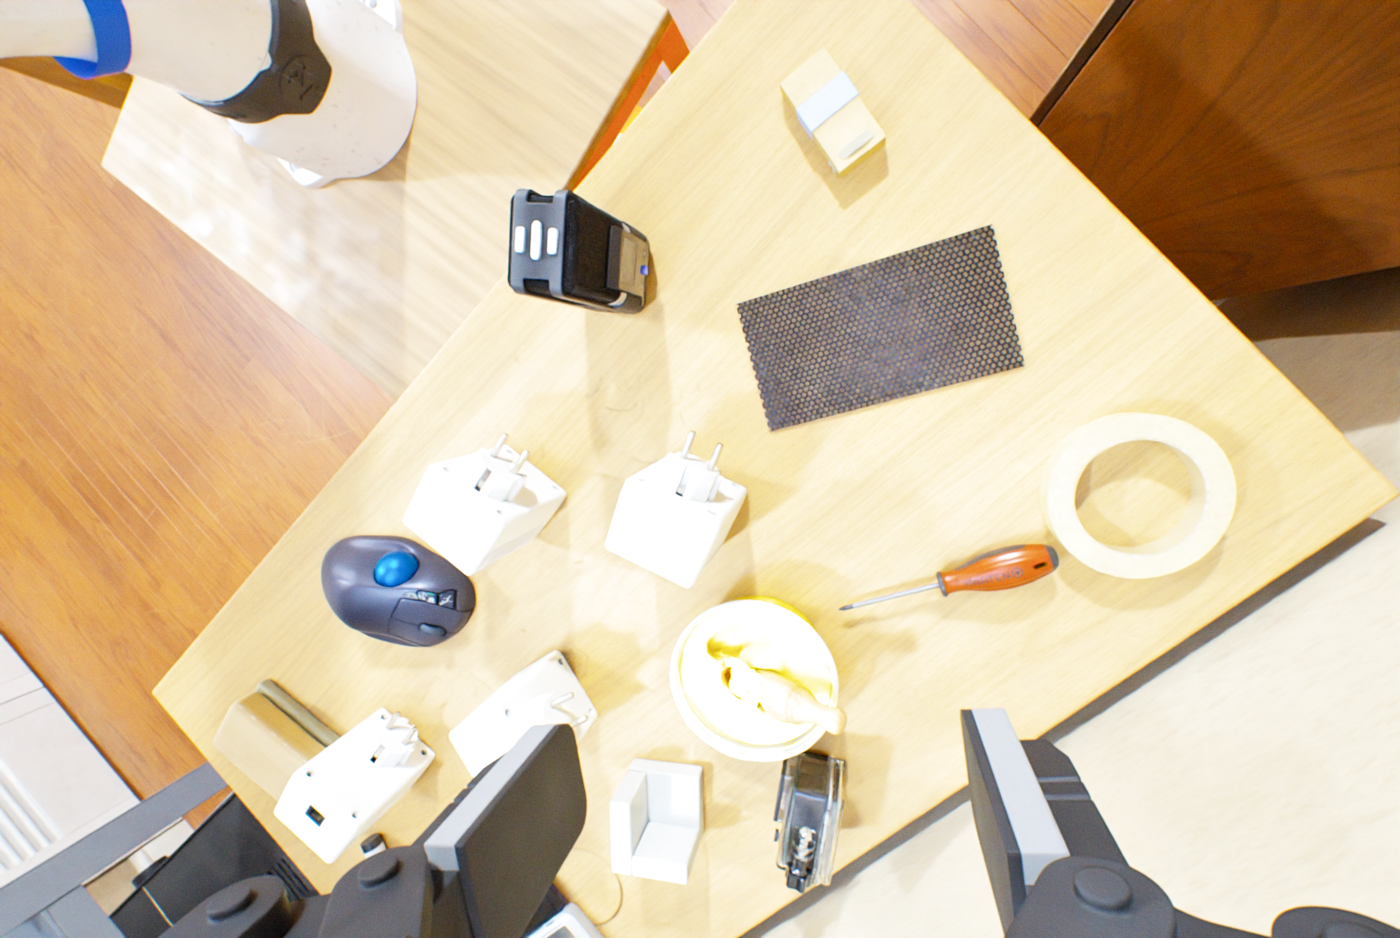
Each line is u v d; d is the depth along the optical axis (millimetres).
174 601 1718
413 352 643
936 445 456
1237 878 312
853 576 482
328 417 1532
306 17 498
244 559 1647
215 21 439
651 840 506
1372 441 489
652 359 493
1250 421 412
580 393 510
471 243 614
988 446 448
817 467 476
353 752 542
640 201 479
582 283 377
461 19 586
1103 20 600
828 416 467
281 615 606
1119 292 418
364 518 571
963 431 451
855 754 500
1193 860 335
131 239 1588
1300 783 326
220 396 1594
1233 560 424
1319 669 369
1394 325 592
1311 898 283
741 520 495
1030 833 79
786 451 480
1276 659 396
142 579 1733
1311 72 446
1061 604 452
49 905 611
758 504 490
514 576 545
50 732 1794
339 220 641
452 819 101
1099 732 457
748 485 490
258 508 1615
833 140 429
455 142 603
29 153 1622
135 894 951
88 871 644
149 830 700
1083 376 429
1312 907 63
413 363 645
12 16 357
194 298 1571
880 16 427
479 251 613
